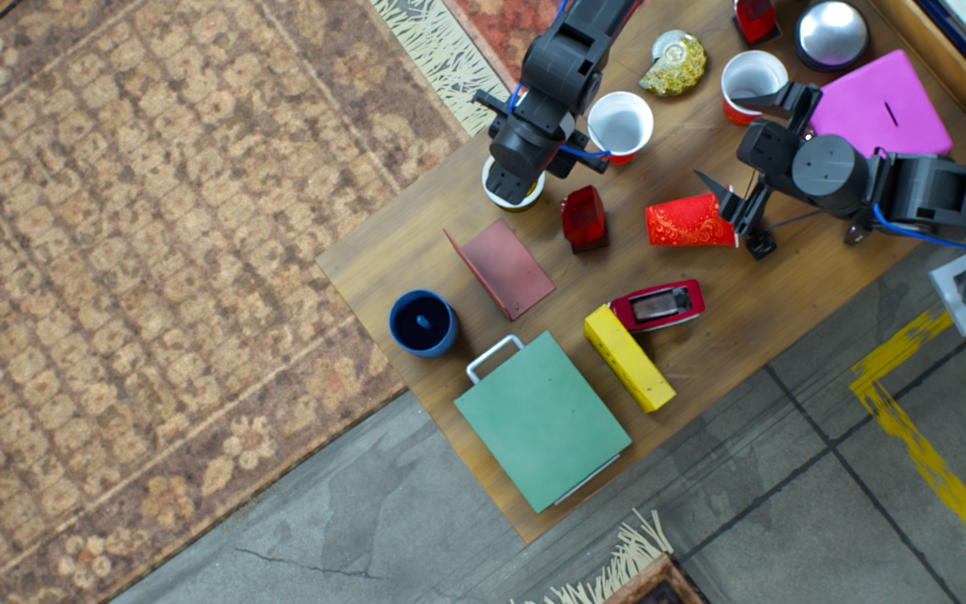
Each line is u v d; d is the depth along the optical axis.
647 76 1.470
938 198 1.043
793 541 2.138
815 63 1.441
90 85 2.382
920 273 2.172
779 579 2.132
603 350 1.340
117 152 2.359
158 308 2.311
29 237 2.357
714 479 2.165
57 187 2.363
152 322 2.309
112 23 2.394
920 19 1.389
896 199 1.070
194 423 2.276
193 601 2.238
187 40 2.372
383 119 2.310
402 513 2.217
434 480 2.218
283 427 2.257
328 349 2.266
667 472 2.176
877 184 1.062
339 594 2.211
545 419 1.361
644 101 1.491
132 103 2.368
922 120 1.269
